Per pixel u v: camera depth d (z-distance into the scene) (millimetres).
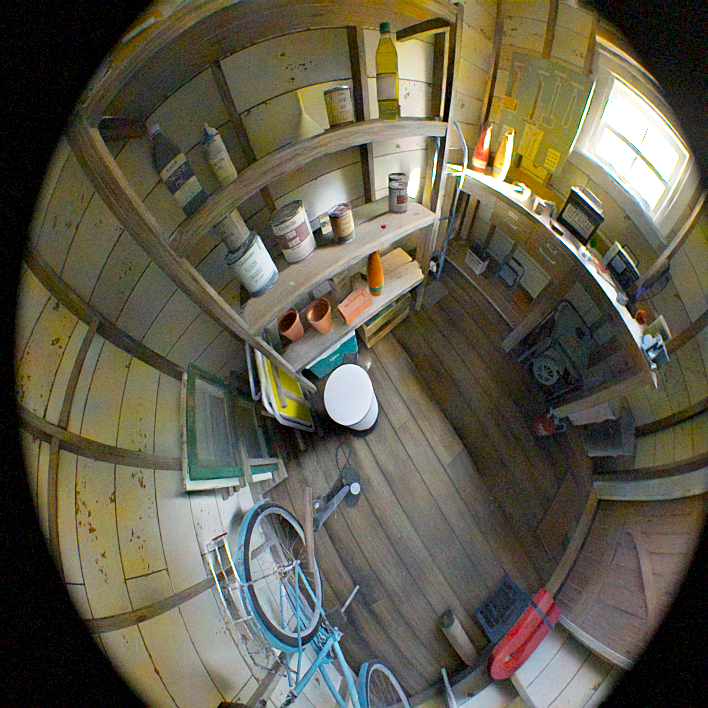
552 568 457
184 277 273
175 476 438
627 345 270
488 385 1102
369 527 846
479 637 400
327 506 576
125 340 306
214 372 929
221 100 189
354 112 486
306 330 1005
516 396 1034
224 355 923
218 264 590
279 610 494
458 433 1009
